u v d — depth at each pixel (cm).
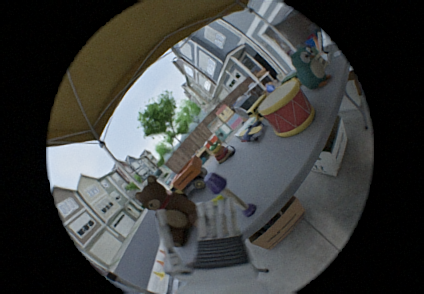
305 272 26.8
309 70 29.7
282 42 304.1
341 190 41.7
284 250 49.1
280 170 28.8
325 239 32.4
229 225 28.6
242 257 9.4
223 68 508.2
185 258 27.6
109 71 64.9
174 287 67.8
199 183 65.0
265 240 54.3
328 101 23.6
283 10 156.9
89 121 80.0
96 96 70.8
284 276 33.5
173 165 515.1
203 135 506.5
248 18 226.0
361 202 24.8
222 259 9.5
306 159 22.4
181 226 40.0
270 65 385.0
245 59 464.0
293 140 31.6
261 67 435.4
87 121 74.4
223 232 15.9
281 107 29.1
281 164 30.0
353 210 27.2
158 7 43.6
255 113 72.3
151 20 52.0
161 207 38.3
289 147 31.4
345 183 41.2
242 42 363.6
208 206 19.8
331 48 15.6
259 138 54.8
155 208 36.0
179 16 64.9
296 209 53.8
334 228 31.9
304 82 35.5
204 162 460.3
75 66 34.1
